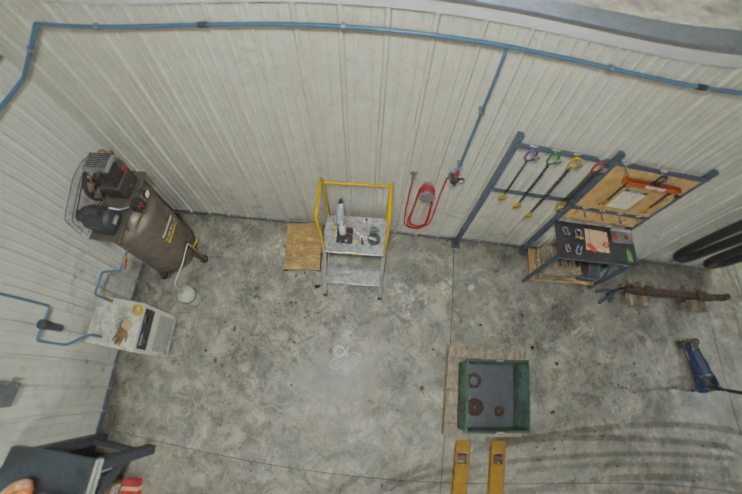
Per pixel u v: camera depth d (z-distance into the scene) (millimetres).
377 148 2769
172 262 3527
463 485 3156
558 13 1538
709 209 2879
